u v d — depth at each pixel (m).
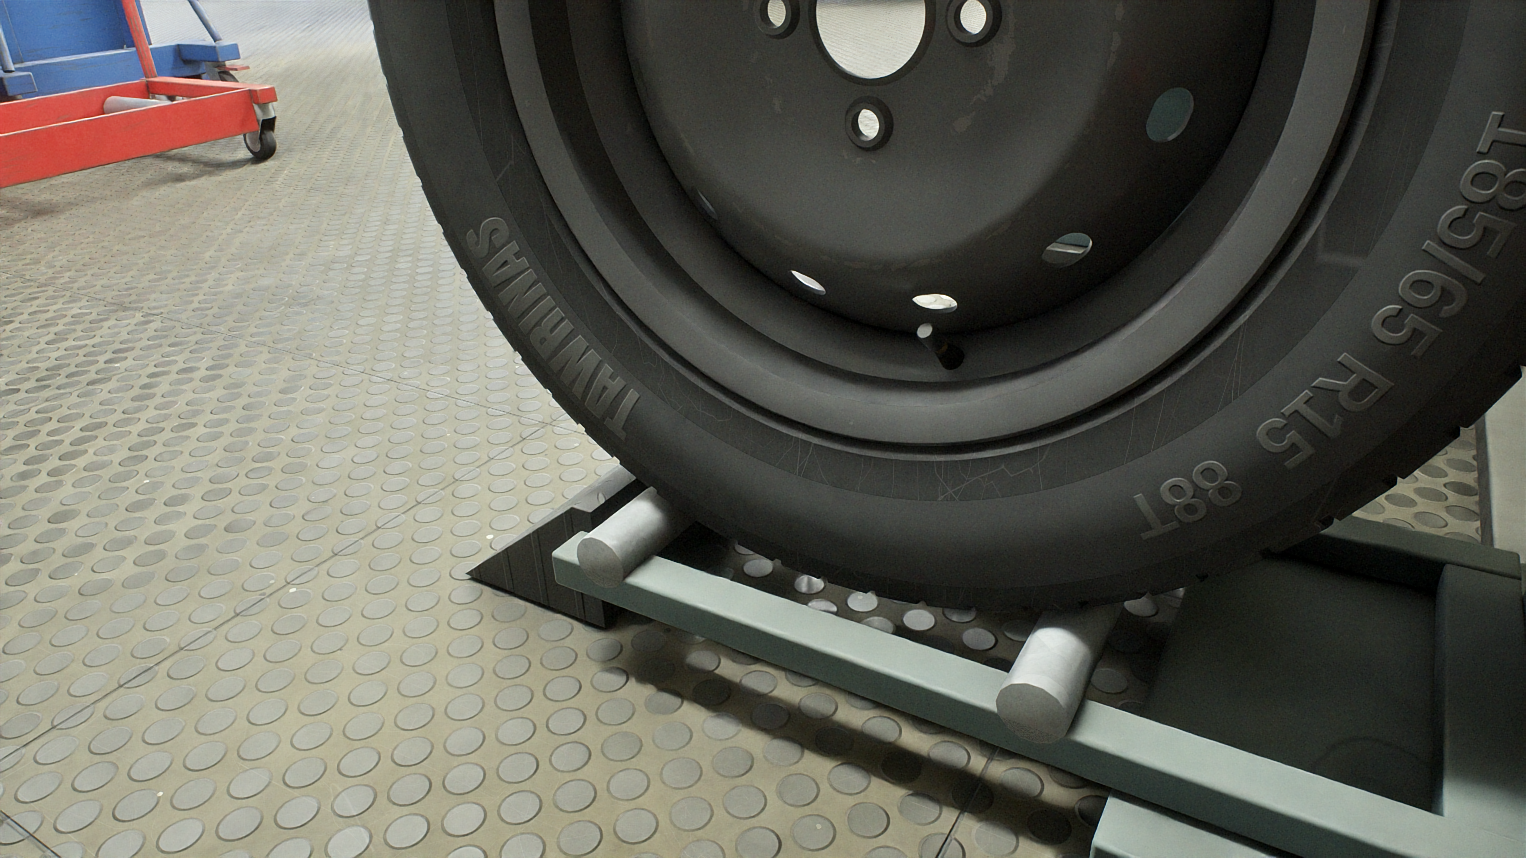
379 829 0.539
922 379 0.543
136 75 2.433
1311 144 0.374
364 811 0.550
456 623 0.693
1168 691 0.539
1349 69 0.358
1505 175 0.338
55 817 0.551
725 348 0.566
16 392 1.058
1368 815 0.428
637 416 0.597
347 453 0.915
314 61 3.368
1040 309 0.513
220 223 1.618
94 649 0.679
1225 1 0.406
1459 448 0.860
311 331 1.185
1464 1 0.329
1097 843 0.455
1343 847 0.425
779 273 0.566
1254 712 0.523
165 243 1.528
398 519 0.813
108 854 0.528
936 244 0.486
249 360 1.114
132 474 0.893
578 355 0.601
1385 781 0.480
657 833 0.531
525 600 0.713
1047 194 0.449
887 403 0.527
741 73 0.514
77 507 0.845
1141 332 0.441
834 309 0.570
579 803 0.551
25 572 0.762
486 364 1.083
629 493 0.668
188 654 0.672
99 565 0.768
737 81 0.515
